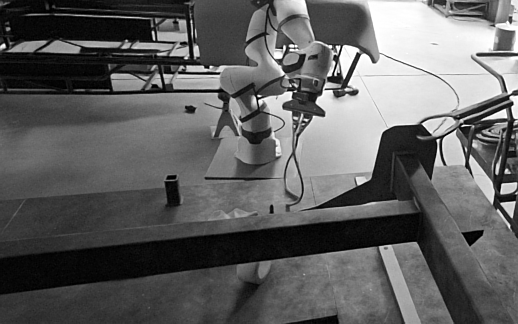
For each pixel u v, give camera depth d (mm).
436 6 8999
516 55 2361
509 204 3509
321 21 3611
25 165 3333
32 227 1404
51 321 1132
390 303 1285
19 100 4168
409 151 1214
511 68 6340
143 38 4737
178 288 1258
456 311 855
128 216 1490
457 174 1911
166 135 3891
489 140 2153
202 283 1281
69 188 3157
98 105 4234
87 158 3486
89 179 3265
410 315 1231
